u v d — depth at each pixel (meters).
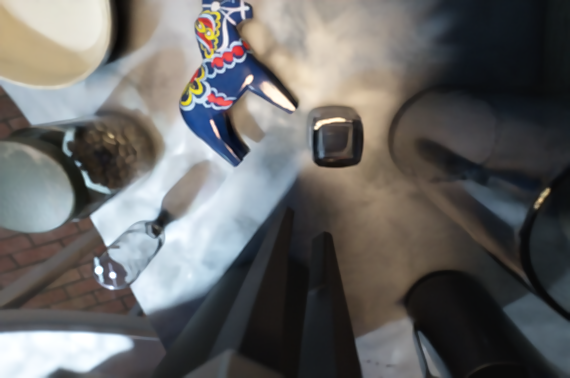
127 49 0.326
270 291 0.116
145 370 0.556
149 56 0.326
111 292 1.491
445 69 0.313
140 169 0.347
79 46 0.324
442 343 0.316
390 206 0.361
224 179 0.363
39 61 0.321
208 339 0.255
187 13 0.312
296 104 0.301
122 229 0.392
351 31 0.307
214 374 0.087
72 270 1.464
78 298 1.511
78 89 0.342
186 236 0.390
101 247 1.418
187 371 0.226
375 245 0.377
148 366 0.553
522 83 0.314
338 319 0.129
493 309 0.327
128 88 0.338
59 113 0.351
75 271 1.464
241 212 0.375
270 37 0.313
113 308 1.520
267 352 0.100
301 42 0.313
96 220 0.390
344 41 0.310
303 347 0.133
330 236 0.166
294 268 0.374
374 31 0.306
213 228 0.384
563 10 0.283
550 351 0.403
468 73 0.313
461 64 0.311
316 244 0.165
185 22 0.314
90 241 0.782
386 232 0.371
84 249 0.764
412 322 0.375
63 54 0.326
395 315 0.406
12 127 1.271
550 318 0.391
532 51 0.306
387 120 0.331
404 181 0.350
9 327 0.548
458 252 0.373
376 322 0.411
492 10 0.297
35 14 0.319
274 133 0.342
